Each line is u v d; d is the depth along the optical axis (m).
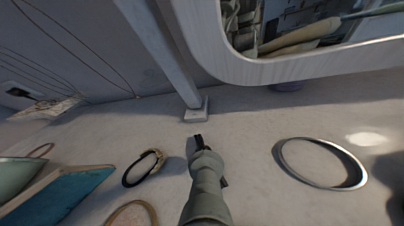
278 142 0.136
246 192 0.106
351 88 0.172
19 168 0.165
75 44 0.231
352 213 0.082
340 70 0.099
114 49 0.236
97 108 0.381
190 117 0.187
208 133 0.174
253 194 0.104
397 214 0.077
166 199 0.118
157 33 0.094
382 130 0.118
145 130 0.220
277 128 0.151
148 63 0.261
